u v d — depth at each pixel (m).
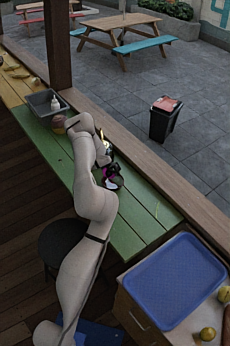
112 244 1.120
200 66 4.879
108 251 2.086
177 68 4.691
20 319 1.634
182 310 0.947
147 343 1.254
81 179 0.662
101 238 0.651
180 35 6.074
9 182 2.537
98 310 1.740
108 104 3.628
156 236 1.158
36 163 2.742
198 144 3.109
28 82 2.114
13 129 3.138
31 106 1.663
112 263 2.014
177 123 3.393
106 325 1.663
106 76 4.254
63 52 1.719
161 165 1.408
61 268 0.624
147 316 0.927
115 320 1.693
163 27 6.387
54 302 1.761
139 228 1.184
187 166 2.831
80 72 4.325
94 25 4.088
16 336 1.536
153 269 1.075
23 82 2.114
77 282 0.601
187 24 5.715
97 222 0.678
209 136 3.241
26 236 2.130
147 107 3.619
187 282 1.035
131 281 1.034
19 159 2.772
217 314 0.946
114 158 1.499
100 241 0.646
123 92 3.884
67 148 1.539
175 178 1.347
